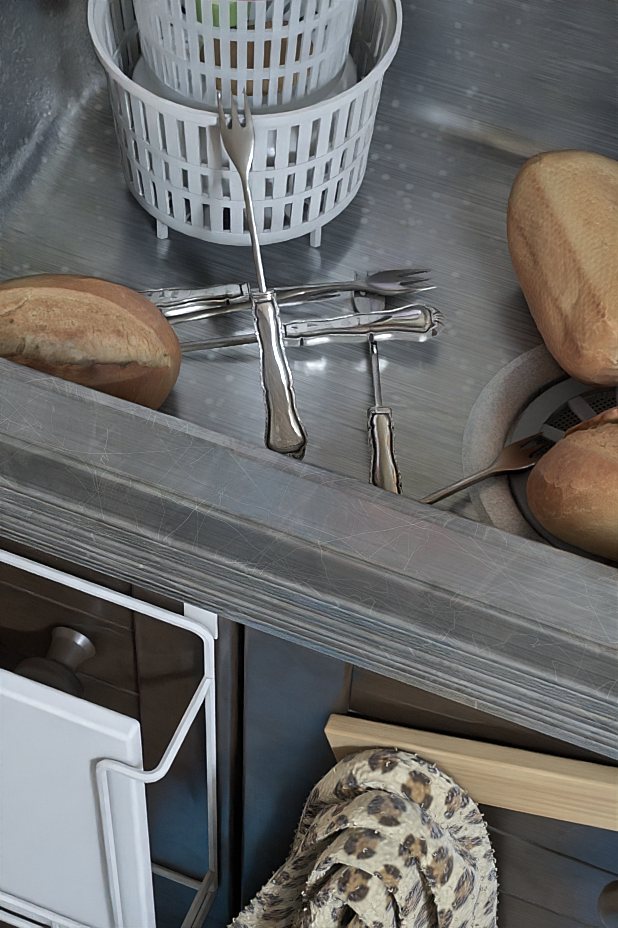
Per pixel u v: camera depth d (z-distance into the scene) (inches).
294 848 38.87
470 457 42.95
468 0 46.26
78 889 41.39
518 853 38.23
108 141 48.30
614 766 34.53
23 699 35.54
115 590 36.59
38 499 33.08
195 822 42.44
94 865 40.06
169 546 32.60
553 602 32.27
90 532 33.30
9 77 45.72
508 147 48.28
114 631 37.80
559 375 44.52
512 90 47.60
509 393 44.08
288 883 37.25
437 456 42.97
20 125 46.92
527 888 39.18
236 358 44.39
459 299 45.67
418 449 43.06
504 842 38.11
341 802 36.20
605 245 42.10
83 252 46.11
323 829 35.40
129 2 45.10
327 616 32.41
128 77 46.20
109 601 36.99
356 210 47.21
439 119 48.63
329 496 33.40
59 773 37.29
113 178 47.56
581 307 41.95
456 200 47.49
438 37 47.33
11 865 41.83
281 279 45.84
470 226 47.01
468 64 47.56
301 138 42.44
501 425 43.56
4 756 37.68
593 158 43.60
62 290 41.07
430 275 46.07
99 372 40.61
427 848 34.88
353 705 36.42
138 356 41.52
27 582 37.65
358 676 35.58
